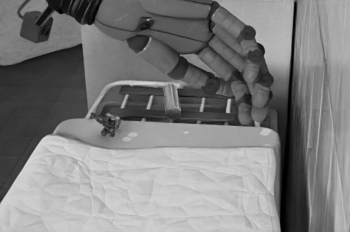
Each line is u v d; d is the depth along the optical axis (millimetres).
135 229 820
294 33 1686
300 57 1312
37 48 3448
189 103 1767
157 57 614
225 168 932
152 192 887
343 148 537
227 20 575
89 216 844
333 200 595
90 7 573
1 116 2941
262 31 1648
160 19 587
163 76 1741
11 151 2684
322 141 739
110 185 903
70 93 3122
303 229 980
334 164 602
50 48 3496
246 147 978
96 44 1723
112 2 569
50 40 3478
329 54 706
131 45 609
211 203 863
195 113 1097
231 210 848
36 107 3008
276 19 1629
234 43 595
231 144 992
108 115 994
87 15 580
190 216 841
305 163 1023
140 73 1745
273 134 1014
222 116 1086
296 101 1416
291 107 1670
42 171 919
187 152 970
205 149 976
